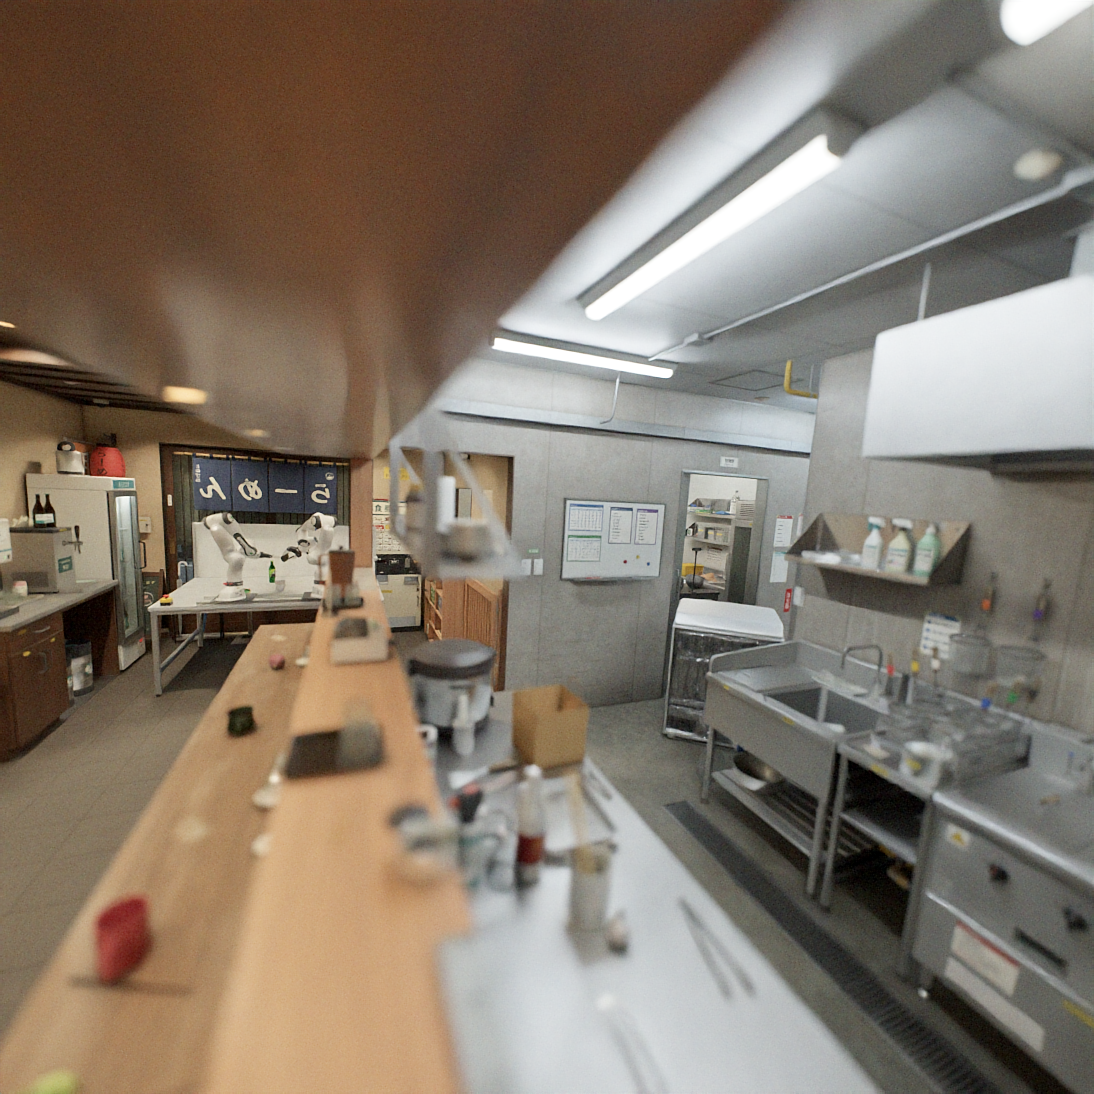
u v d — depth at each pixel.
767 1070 0.849
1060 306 1.336
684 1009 0.943
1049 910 1.445
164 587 4.965
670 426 3.901
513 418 3.410
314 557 4.183
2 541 2.961
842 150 1.121
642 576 4.087
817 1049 0.886
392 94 0.204
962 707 2.195
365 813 0.828
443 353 0.593
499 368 3.395
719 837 2.599
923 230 1.534
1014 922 1.521
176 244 0.348
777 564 4.677
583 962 1.027
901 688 2.384
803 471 4.631
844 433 2.810
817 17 0.162
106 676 4.190
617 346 2.881
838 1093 0.821
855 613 2.751
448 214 0.291
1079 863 1.406
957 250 1.638
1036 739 1.924
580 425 3.604
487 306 0.433
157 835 1.241
